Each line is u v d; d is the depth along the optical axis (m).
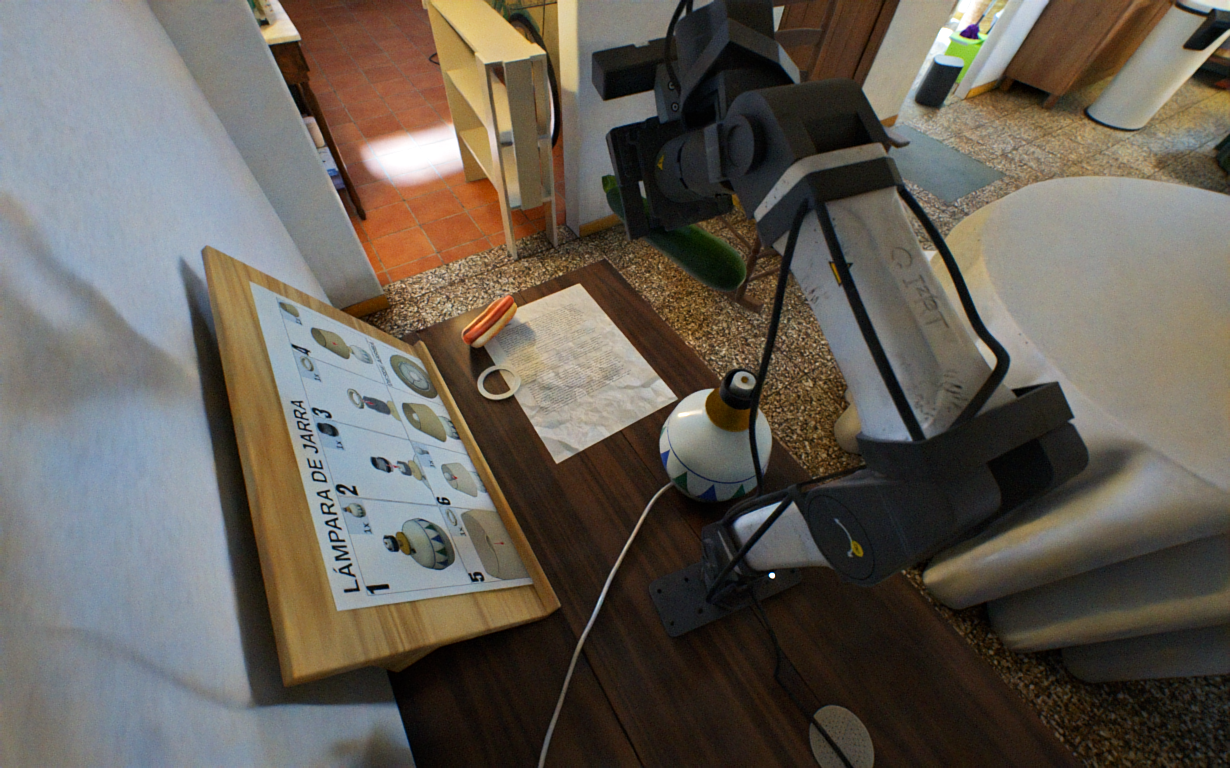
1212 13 2.735
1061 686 1.288
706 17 0.313
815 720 0.537
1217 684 1.301
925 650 0.587
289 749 0.314
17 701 0.174
